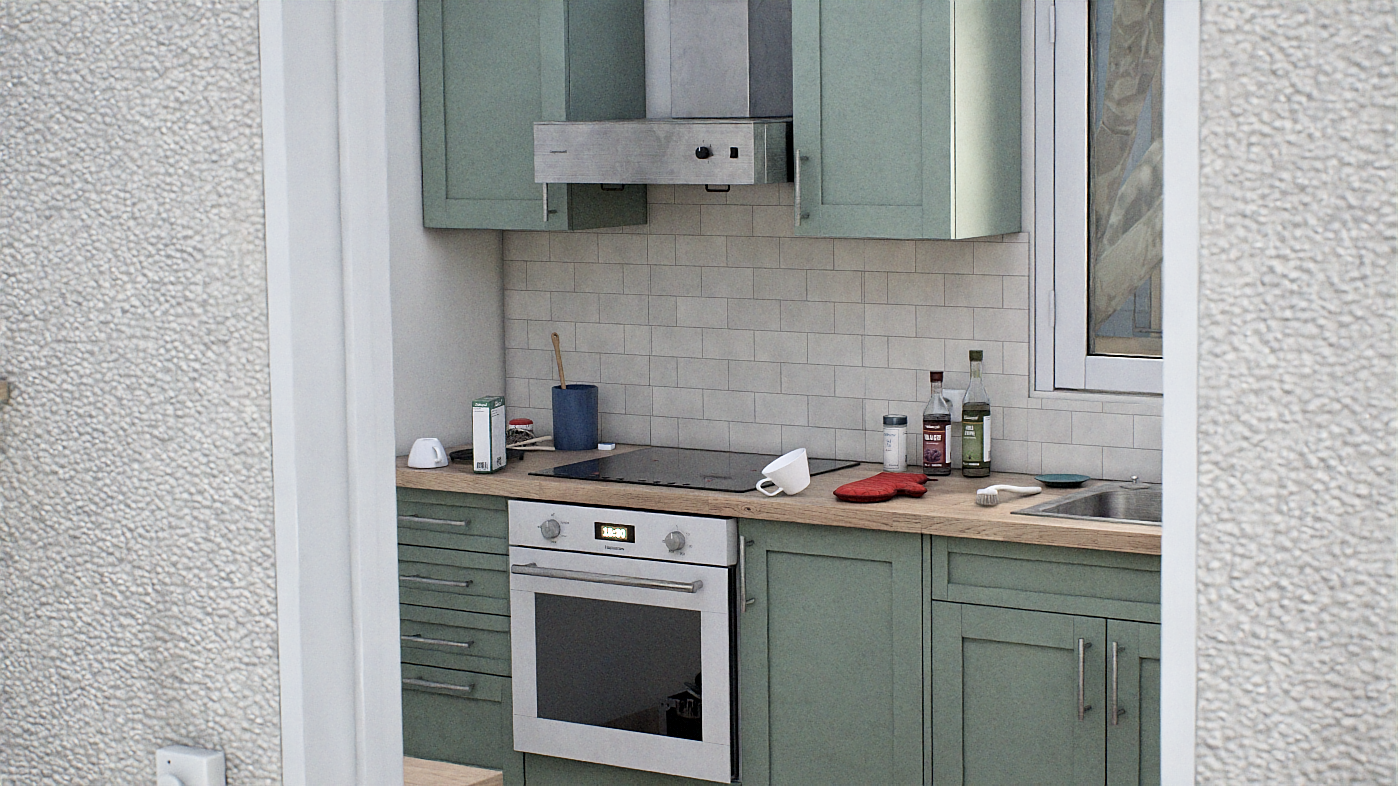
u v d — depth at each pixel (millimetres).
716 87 6354
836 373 6472
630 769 6199
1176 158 2141
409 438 6713
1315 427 2100
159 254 2759
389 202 6606
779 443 6580
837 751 5896
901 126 5952
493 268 6958
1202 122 2126
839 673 5873
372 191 2762
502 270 6989
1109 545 5436
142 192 2764
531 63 6487
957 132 5901
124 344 2800
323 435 2719
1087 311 6126
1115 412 6081
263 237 2679
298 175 2669
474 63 6581
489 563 6366
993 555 5628
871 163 6003
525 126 6516
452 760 6498
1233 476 2141
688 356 6701
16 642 2934
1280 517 2122
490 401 6320
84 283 2823
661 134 6111
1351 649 2101
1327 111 2070
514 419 6862
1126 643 5481
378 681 2790
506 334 7006
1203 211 2133
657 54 6676
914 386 6358
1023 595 5599
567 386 6815
